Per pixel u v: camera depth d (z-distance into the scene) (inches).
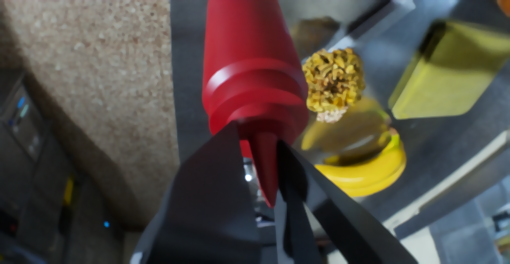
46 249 52.28
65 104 57.65
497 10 10.60
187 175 2.22
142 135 71.21
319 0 10.02
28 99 48.24
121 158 78.90
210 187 2.25
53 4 38.24
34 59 45.97
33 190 49.75
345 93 11.75
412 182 26.58
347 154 20.20
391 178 17.10
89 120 63.44
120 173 86.03
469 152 19.68
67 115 60.69
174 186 1.97
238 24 5.35
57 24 41.46
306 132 17.15
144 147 75.73
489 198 15.81
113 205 107.06
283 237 3.96
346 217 3.08
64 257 63.91
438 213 17.39
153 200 105.84
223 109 4.60
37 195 51.30
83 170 82.15
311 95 11.73
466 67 12.93
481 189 13.98
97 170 83.03
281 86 4.47
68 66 49.40
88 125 64.88
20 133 45.54
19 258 49.60
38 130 52.89
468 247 22.19
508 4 9.09
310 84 11.20
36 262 52.31
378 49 12.32
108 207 108.48
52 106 57.34
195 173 2.32
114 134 69.29
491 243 22.83
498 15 10.85
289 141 4.97
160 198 104.82
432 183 23.75
